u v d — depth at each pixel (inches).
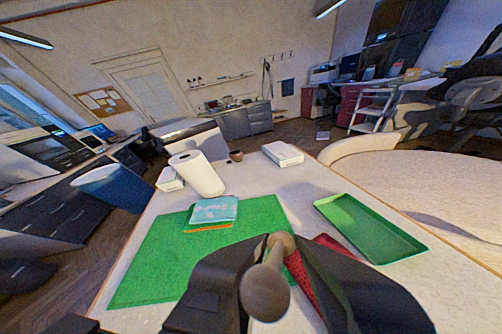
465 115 40.68
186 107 120.50
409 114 60.42
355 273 2.00
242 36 95.19
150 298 12.54
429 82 46.66
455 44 57.98
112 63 92.56
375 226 13.96
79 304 38.58
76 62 89.76
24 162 53.15
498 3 47.21
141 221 21.61
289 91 123.63
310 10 92.14
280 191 21.03
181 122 73.83
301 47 105.50
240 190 23.14
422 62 68.47
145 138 104.82
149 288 13.25
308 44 104.96
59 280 45.89
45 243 49.00
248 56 103.58
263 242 3.87
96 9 76.70
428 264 10.85
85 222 58.39
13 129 67.70
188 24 86.79
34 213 46.32
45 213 48.67
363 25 84.60
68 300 40.04
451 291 9.47
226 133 121.44
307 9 91.55
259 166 28.42
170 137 54.55
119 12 78.81
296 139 103.69
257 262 3.54
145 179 97.79
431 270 10.53
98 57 89.94
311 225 15.48
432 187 28.23
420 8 54.45
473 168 29.99
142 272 14.69
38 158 54.26
